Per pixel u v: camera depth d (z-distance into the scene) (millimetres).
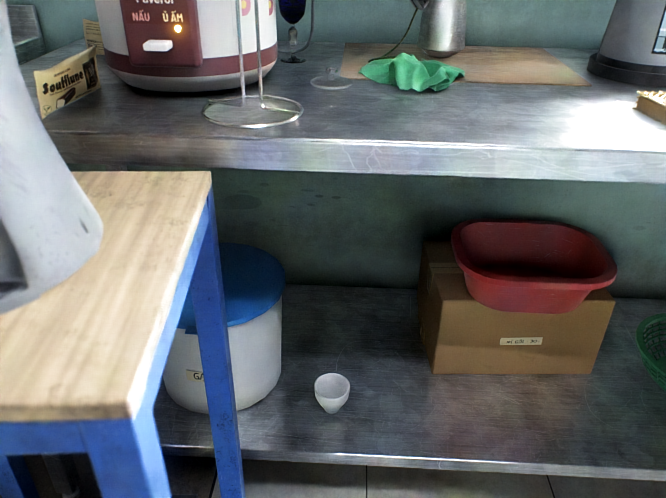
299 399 1133
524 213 1380
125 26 736
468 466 1020
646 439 1059
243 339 1008
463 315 1114
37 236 447
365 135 689
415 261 1469
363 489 1182
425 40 1035
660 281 1464
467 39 1175
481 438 1055
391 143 675
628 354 1266
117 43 783
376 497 1166
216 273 714
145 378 393
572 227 1159
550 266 1189
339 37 1186
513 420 1094
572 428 1079
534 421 1093
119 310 437
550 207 1368
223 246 1179
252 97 815
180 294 513
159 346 438
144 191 624
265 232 1445
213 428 861
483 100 829
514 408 1121
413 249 1450
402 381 1181
